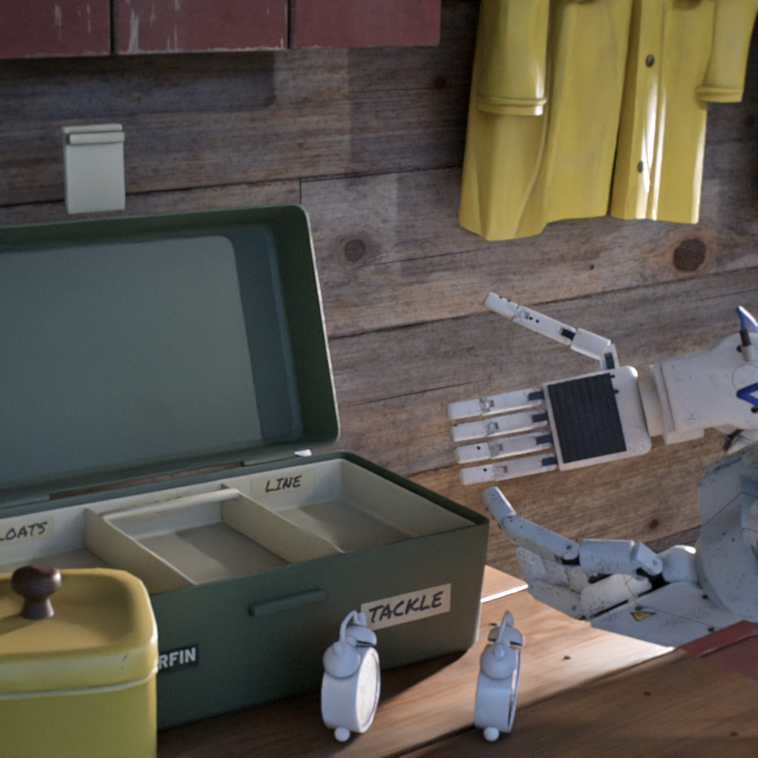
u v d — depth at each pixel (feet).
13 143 4.517
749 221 6.697
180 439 4.583
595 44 5.360
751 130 6.567
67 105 4.603
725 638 6.634
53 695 2.823
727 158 6.540
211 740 3.687
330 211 5.300
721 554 3.183
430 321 5.694
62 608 3.021
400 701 3.900
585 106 5.403
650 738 3.747
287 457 4.547
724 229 6.602
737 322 6.798
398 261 5.521
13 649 2.846
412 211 5.523
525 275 5.919
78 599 3.065
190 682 3.714
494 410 4.873
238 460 4.482
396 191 5.463
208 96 4.898
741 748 3.709
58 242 4.429
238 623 3.745
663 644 3.521
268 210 4.633
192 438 4.603
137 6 4.202
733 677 4.069
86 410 4.440
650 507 6.676
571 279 6.077
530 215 5.403
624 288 6.311
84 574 3.175
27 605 2.972
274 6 4.464
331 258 5.335
